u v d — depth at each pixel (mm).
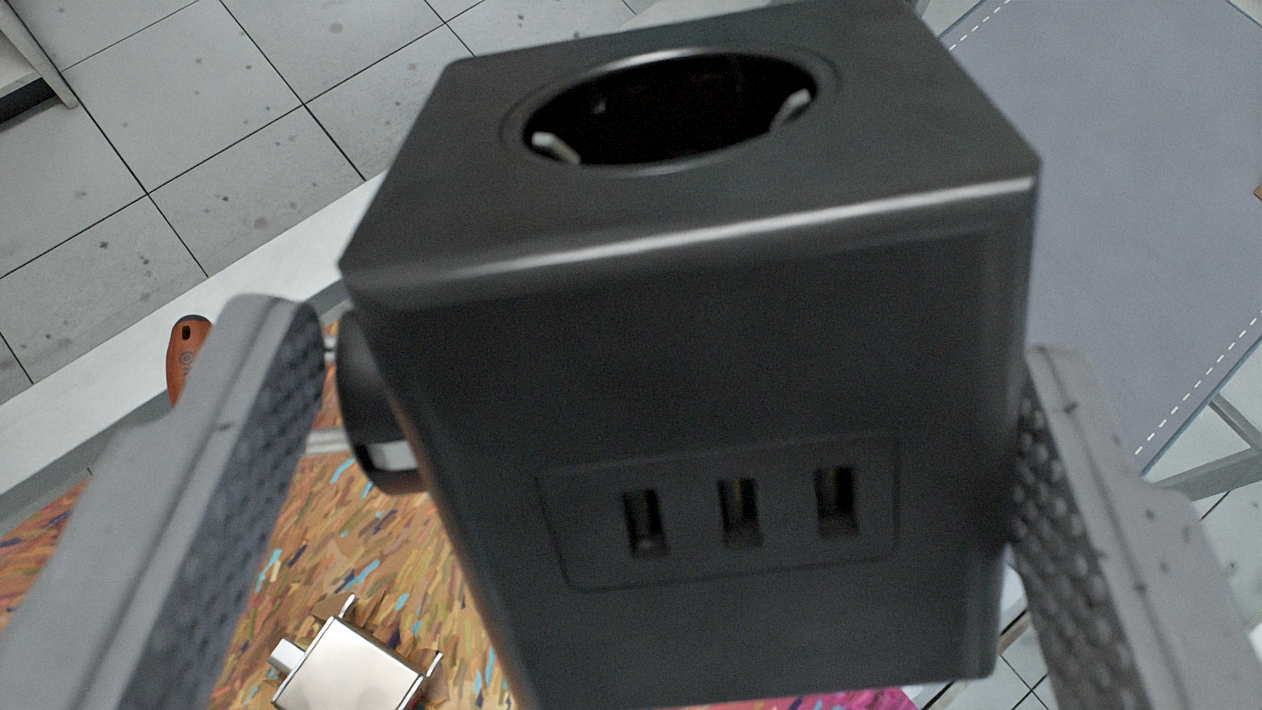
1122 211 511
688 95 149
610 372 105
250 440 113
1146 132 530
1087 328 485
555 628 132
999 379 107
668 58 145
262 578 445
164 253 1517
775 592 127
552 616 130
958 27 546
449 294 100
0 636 91
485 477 115
